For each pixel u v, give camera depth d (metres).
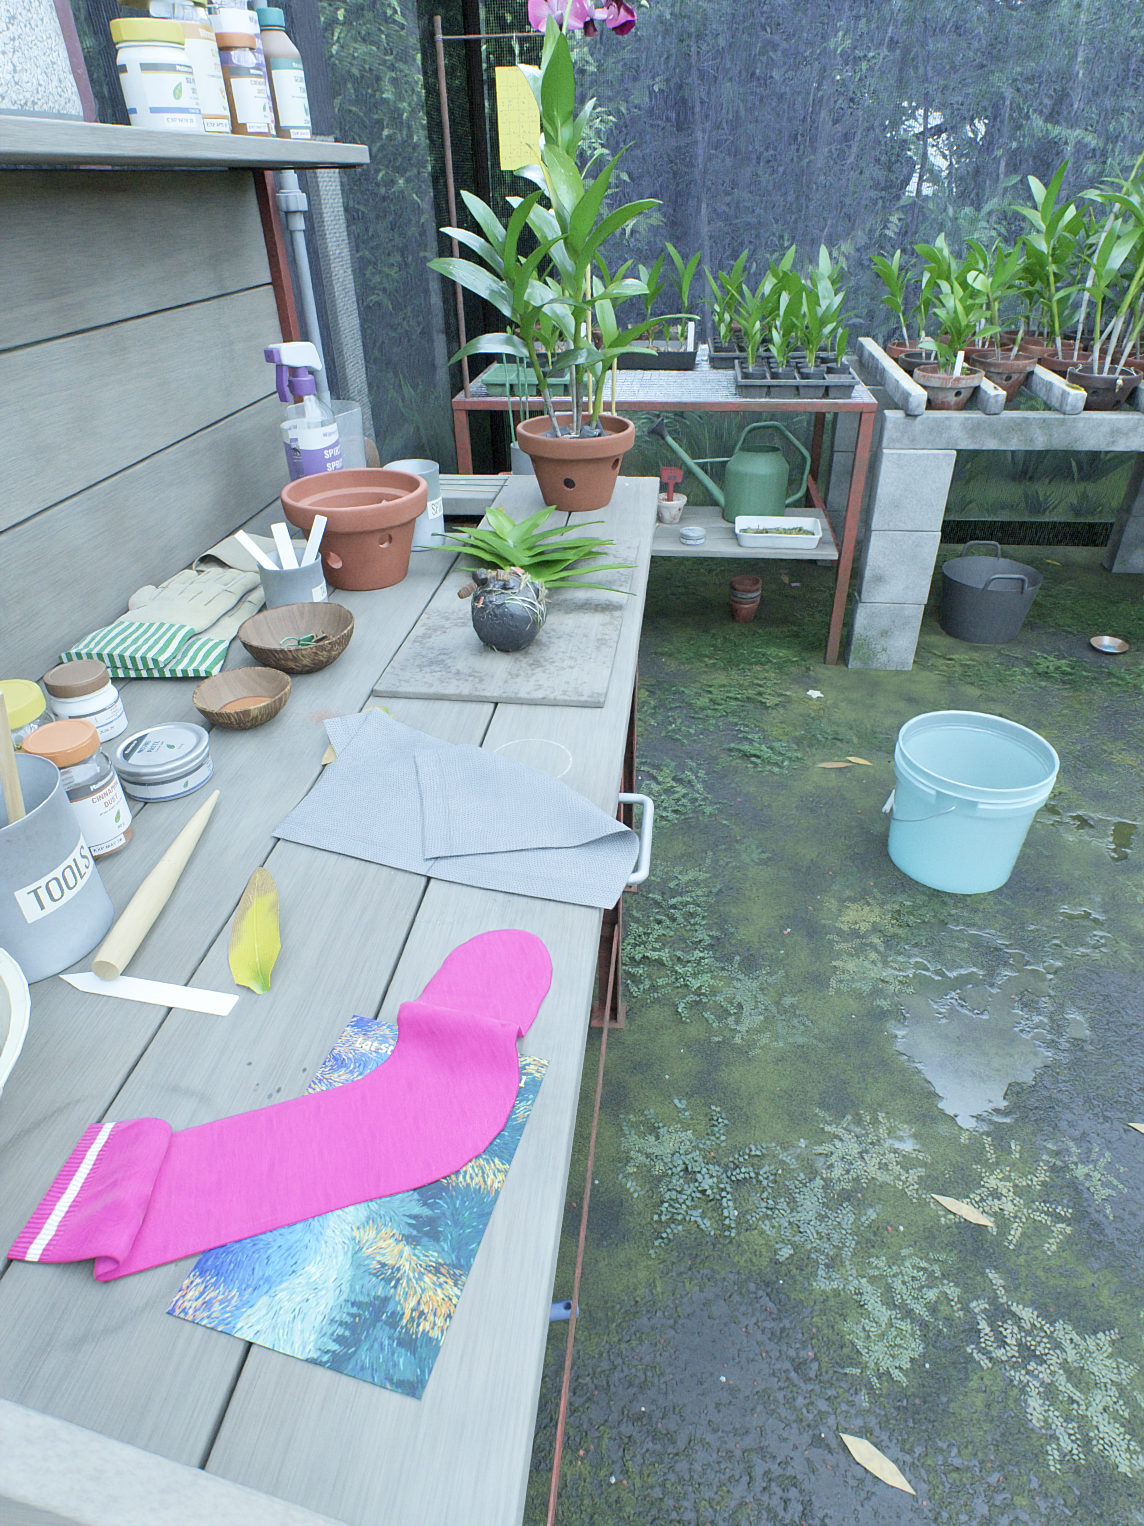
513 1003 0.551
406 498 1.055
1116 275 2.707
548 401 1.287
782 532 2.687
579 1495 1.044
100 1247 0.417
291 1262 0.423
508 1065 0.502
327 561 1.093
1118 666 2.740
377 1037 0.533
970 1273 1.245
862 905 1.872
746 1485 1.049
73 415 0.955
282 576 0.982
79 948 0.590
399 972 0.579
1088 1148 1.400
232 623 1.011
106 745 0.821
